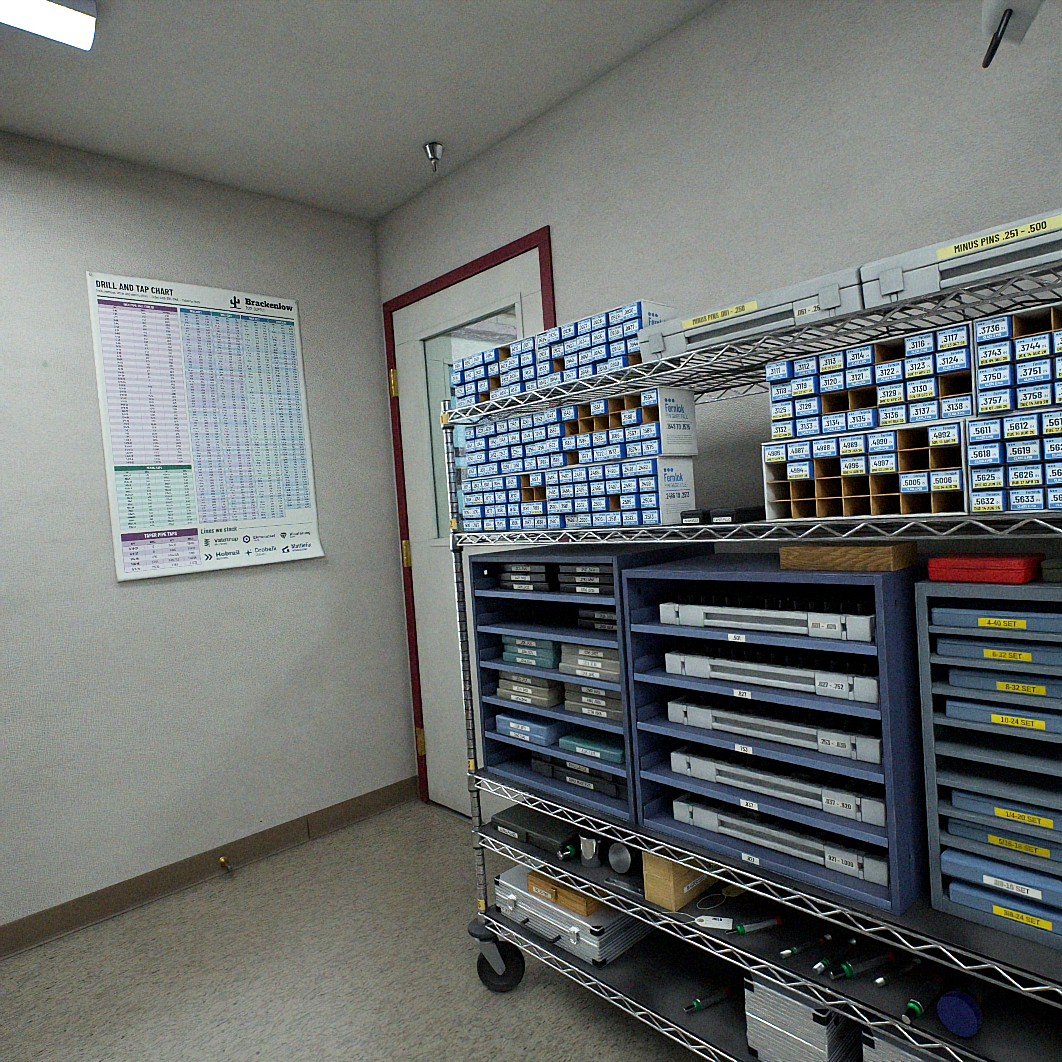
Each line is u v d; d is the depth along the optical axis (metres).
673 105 2.006
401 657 3.179
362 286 3.092
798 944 1.313
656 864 1.466
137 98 2.127
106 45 1.888
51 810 2.290
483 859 1.880
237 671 2.695
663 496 1.406
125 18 1.794
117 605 2.430
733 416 1.941
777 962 1.267
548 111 2.349
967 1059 1.116
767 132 1.813
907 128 1.580
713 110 1.918
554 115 2.332
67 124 2.235
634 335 1.444
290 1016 1.850
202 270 2.644
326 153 2.522
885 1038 1.169
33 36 1.835
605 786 1.621
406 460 3.095
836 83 1.683
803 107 1.743
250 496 2.740
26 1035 1.848
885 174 1.620
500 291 2.581
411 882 2.481
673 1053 1.637
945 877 1.178
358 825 2.972
